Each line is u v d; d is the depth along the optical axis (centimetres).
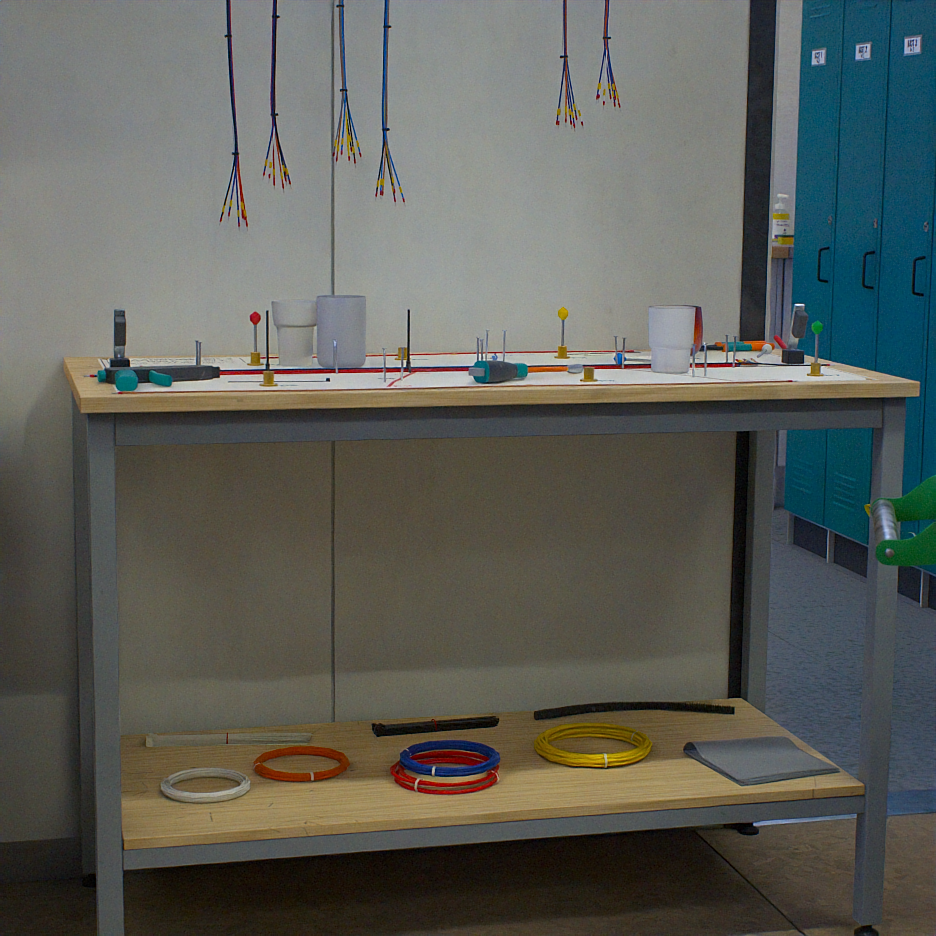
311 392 258.1
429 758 300.7
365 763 297.8
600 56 316.0
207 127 302.3
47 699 310.1
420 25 308.0
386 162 310.1
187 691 315.5
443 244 314.4
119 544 309.1
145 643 312.6
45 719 310.5
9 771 310.4
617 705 327.8
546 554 327.2
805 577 555.5
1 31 292.5
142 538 309.8
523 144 315.1
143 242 302.6
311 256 309.5
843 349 557.5
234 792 279.7
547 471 324.9
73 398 298.9
